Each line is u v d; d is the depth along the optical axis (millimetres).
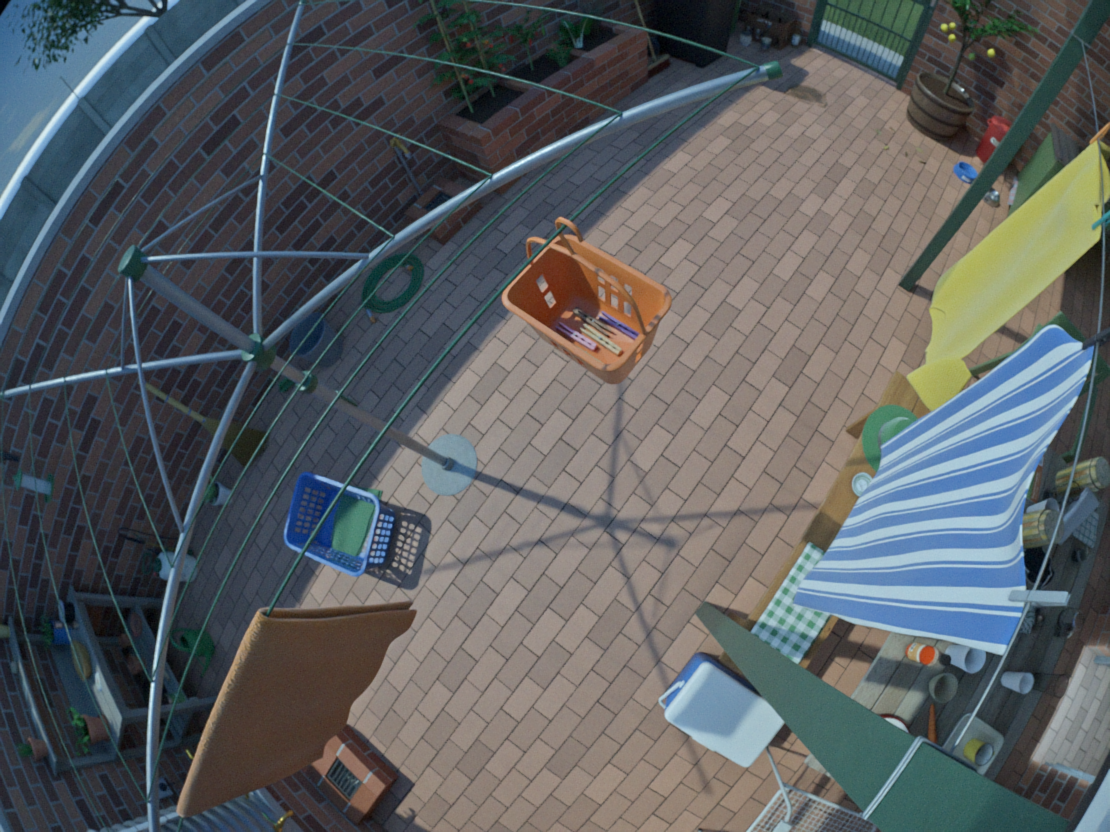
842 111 2938
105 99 2059
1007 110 2508
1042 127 2383
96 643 1139
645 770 1831
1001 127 2478
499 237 2578
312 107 1510
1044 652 1247
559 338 557
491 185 669
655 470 2203
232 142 1253
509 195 2673
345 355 2391
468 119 2298
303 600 2017
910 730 1210
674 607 2038
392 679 1926
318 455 2231
